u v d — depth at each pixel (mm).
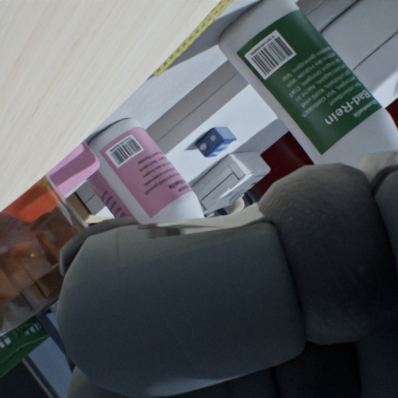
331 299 57
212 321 56
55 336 2878
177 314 56
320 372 69
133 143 616
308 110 591
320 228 57
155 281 57
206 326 57
